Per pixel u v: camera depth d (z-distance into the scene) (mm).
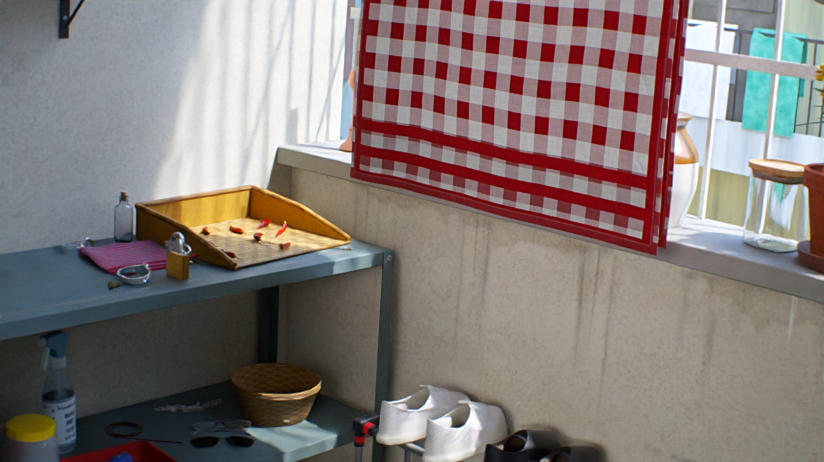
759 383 1965
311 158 2618
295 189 2744
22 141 2195
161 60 2406
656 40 1776
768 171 1946
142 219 2341
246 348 2745
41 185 2247
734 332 1990
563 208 1946
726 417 2018
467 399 2342
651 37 1783
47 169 2251
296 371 2575
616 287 2152
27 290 1964
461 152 2090
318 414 2529
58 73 2226
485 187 2060
